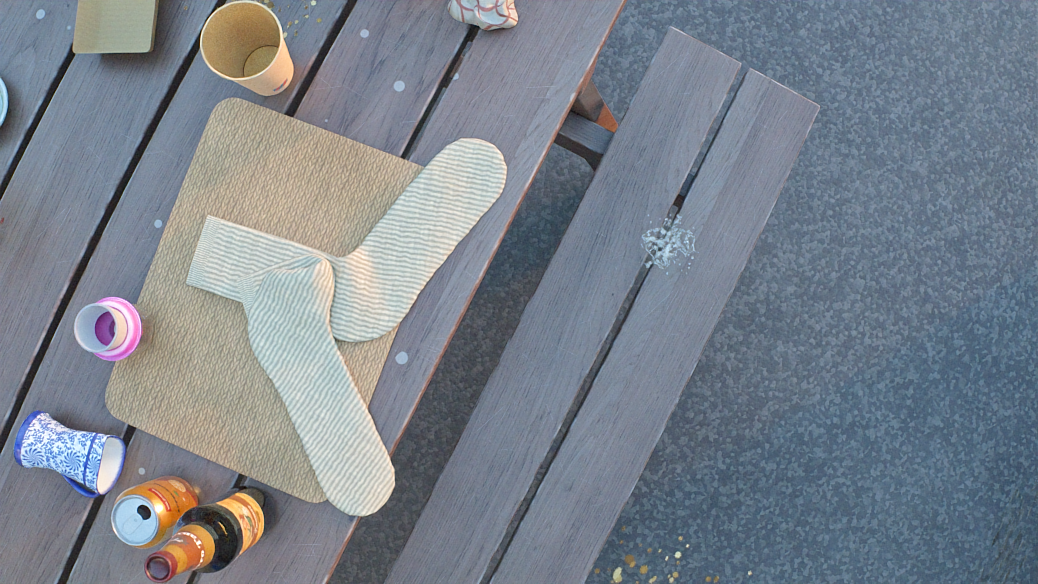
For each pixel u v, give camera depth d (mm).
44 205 1007
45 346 1016
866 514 1710
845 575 1705
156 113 1016
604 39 1019
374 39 1016
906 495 1712
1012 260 1731
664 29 1747
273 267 992
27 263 1004
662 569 1705
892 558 1706
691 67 1309
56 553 991
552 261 1297
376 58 1015
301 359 992
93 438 937
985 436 1717
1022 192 1737
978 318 1726
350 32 1016
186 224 1002
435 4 1017
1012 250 1732
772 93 1308
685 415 1717
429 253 998
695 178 1304
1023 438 1716
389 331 996
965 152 1739
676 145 1304
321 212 1003
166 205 1007
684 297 1295
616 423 1288
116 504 880
